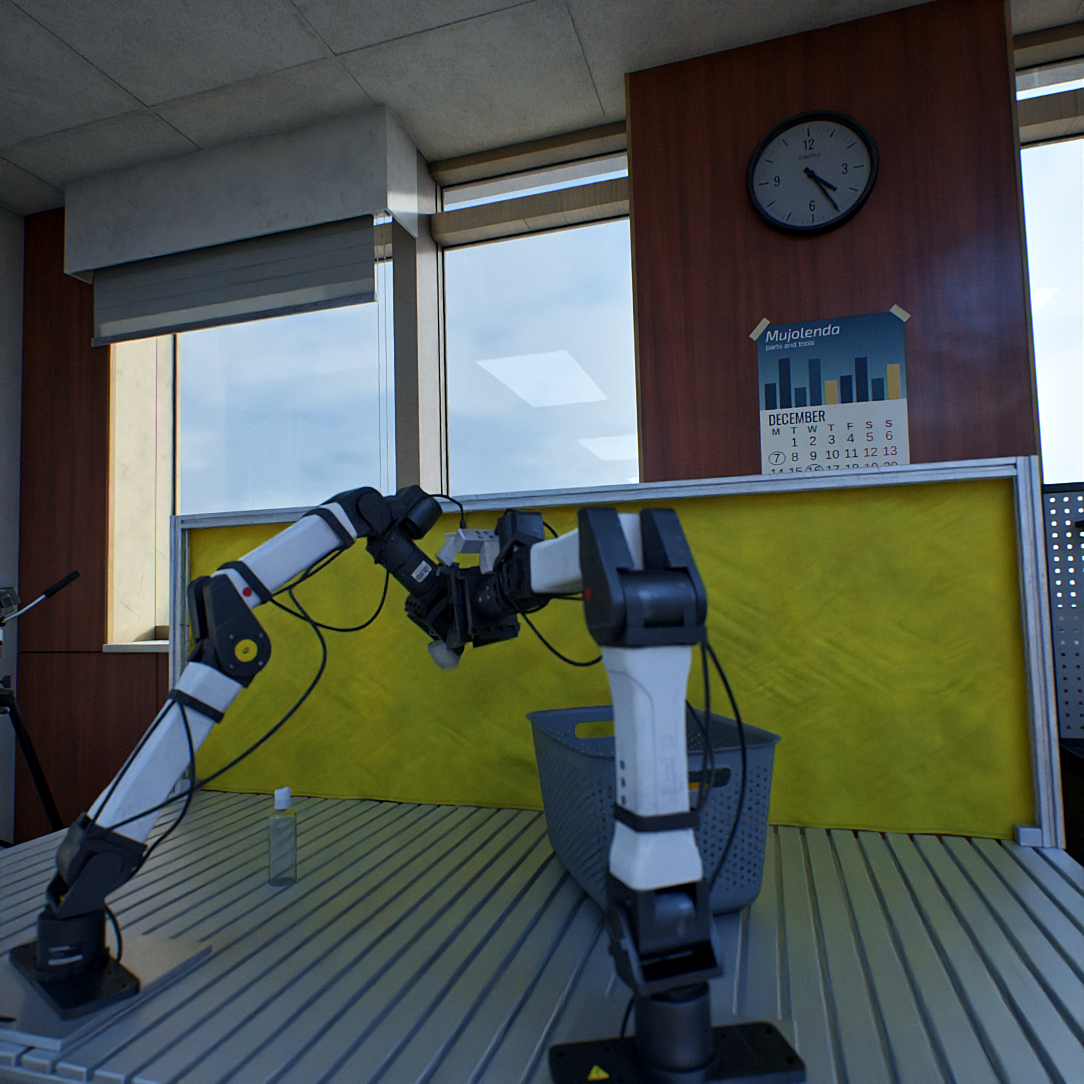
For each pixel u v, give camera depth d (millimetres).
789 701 1264
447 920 920
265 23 1786
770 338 1840
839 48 1830
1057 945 823
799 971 775
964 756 1184
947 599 1203
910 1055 631
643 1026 591
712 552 1313
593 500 1345
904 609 1222
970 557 1194
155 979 775
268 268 2265
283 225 2172
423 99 2073
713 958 611
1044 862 1057
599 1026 669
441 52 1897
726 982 757
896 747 1209
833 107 1826
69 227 2422
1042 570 1134
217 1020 713
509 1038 671
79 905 763
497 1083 610
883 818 1208
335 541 993
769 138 1835
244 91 2021
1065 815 1504
